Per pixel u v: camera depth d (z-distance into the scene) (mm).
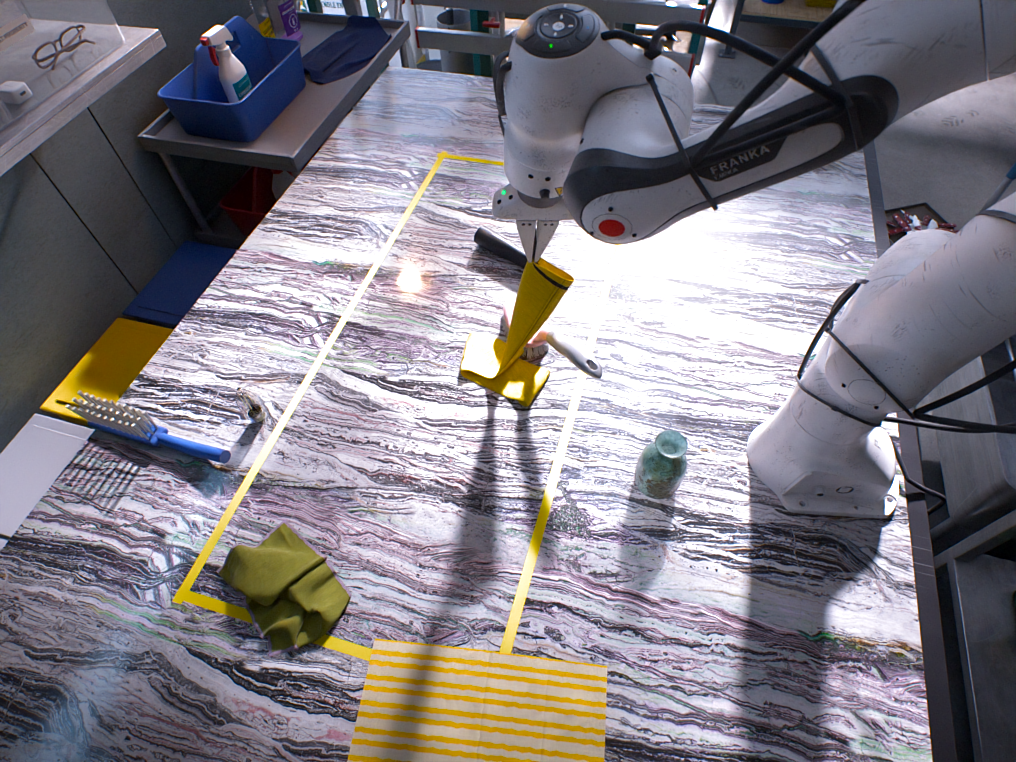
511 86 516
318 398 994
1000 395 1832
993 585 1460
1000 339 529
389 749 689
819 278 1126
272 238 1243
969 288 510
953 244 527
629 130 481
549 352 1038
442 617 778
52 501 894
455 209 1280
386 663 745
